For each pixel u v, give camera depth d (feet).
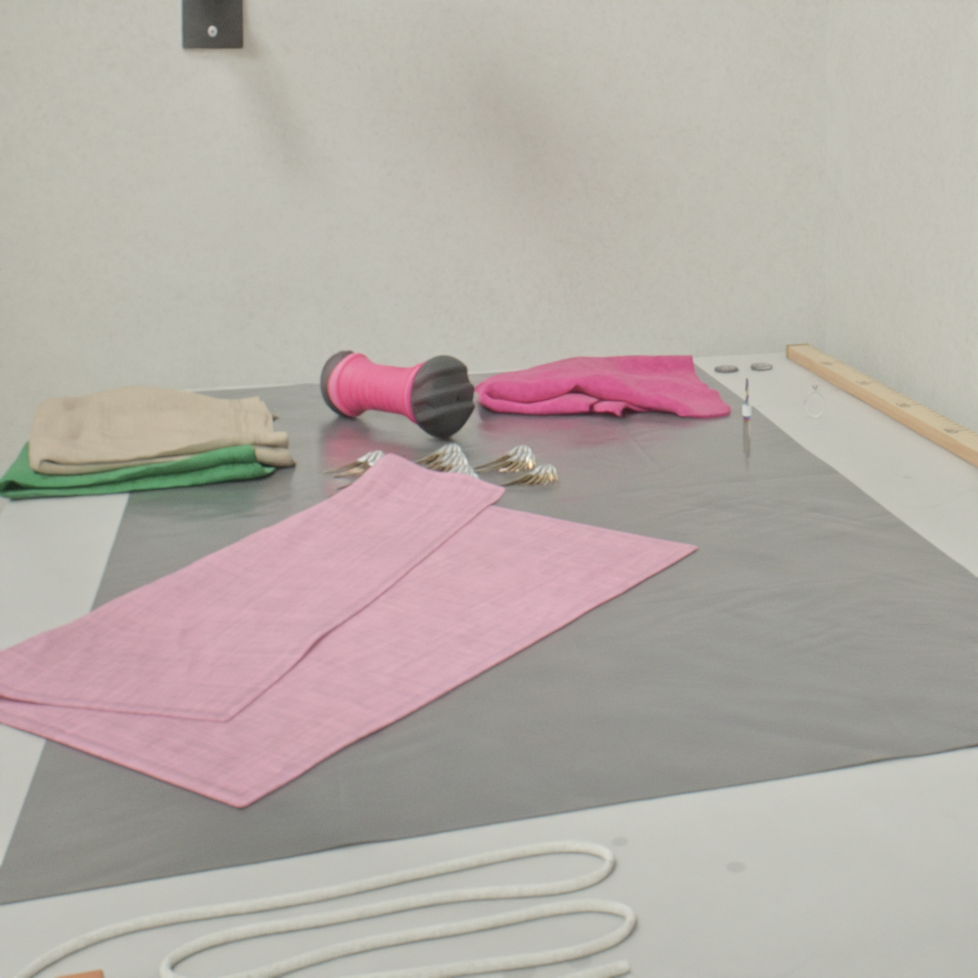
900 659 2.700
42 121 4.773
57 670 2.604
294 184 5.028
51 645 2.671
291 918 1.864
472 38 5.205
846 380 4.865
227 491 3.713
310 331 5.060
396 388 4.281
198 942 1.816
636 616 2.902
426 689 2.552
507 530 3.404
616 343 5.406
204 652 2.688
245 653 2.688
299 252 5.040
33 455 3.670
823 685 2.585
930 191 4.744
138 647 2.707
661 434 4.287
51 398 4.097
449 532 3.376
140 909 1.907
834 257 5.565
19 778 2.249
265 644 2.727
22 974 1.751
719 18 5.493
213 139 4.941
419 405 4.167
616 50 5.372
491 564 3.178
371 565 3.155
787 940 1.849
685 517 3.521
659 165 5.437
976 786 2.242
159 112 4.885
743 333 5.562
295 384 4.903
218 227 4.955
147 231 4.884
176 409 4.114
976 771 2.289
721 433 4.312
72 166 4.806
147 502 3.619
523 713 2.473
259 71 4.981
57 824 2.109
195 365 4.945
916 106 4.843
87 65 4.811
